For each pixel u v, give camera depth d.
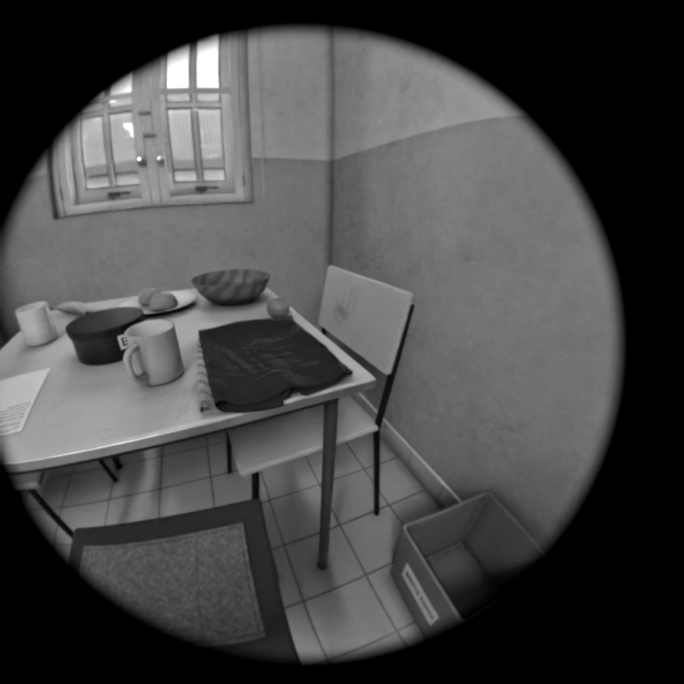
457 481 0.912
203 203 1.306
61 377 0.482
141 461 1.205
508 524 0.679
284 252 1.470
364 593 0.745
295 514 0.994
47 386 0.454
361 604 0.717
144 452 1.255
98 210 1.148
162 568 0.436
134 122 1.052
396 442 1.227
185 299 0.886
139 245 1.221
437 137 0.750
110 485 1.078
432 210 0.836
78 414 0.389
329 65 1.150
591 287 0.471
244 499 1.050
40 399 0.418
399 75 0.809
